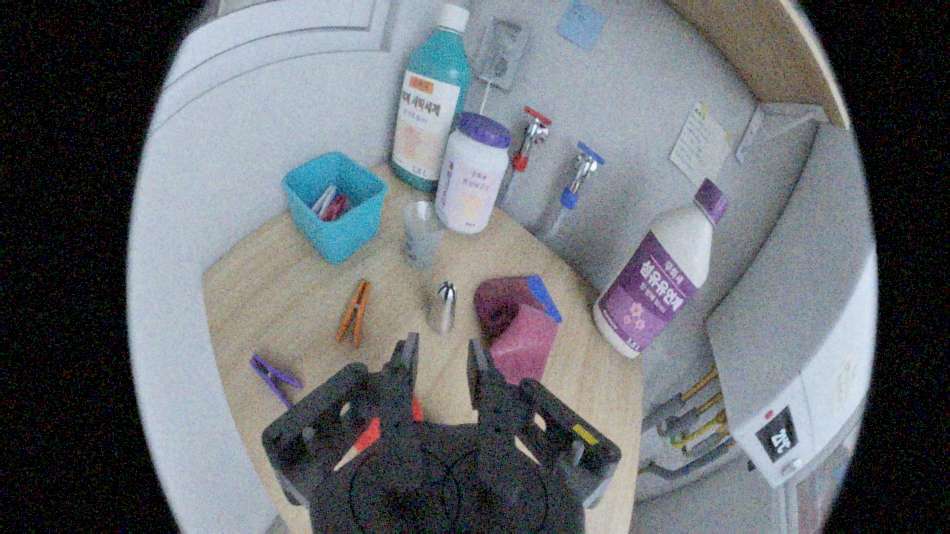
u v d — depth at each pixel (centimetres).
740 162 23.7
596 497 6.9
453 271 32.9
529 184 49.5
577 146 41.0
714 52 17.9
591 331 37.5
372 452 5.5
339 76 22.8
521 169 43.7
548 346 29.5
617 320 34.6
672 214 26.0
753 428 17.6
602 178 41.4
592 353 34.5
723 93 20.7
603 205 43.7
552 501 5.4
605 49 29.4
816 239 9.9
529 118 42.7
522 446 22.2
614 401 30.4
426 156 36.8
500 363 26.3
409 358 10.9
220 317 12.4
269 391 13.4
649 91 29.2
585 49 30.9
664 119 30.1
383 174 40.3
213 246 13.3
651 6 20.4
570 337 34.6
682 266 25.5
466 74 30.2
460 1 31.3
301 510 9.8
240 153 13.4
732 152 24.4
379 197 26.0
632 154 36.3
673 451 61.1
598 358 34.4
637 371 36.4
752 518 23.3
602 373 32.8
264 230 21.5
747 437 18.6
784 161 16.2
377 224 29.4
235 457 20.9
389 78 31.7
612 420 28.3
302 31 14.5
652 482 74.2
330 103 24.2
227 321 13.0
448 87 29.9
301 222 22.7
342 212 30.0
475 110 46.8
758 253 26.8
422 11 26.9
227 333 12.5
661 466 67.2
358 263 26.8
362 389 8.4
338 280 24.1
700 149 28.3
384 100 33.9
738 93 18.5
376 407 8.9
